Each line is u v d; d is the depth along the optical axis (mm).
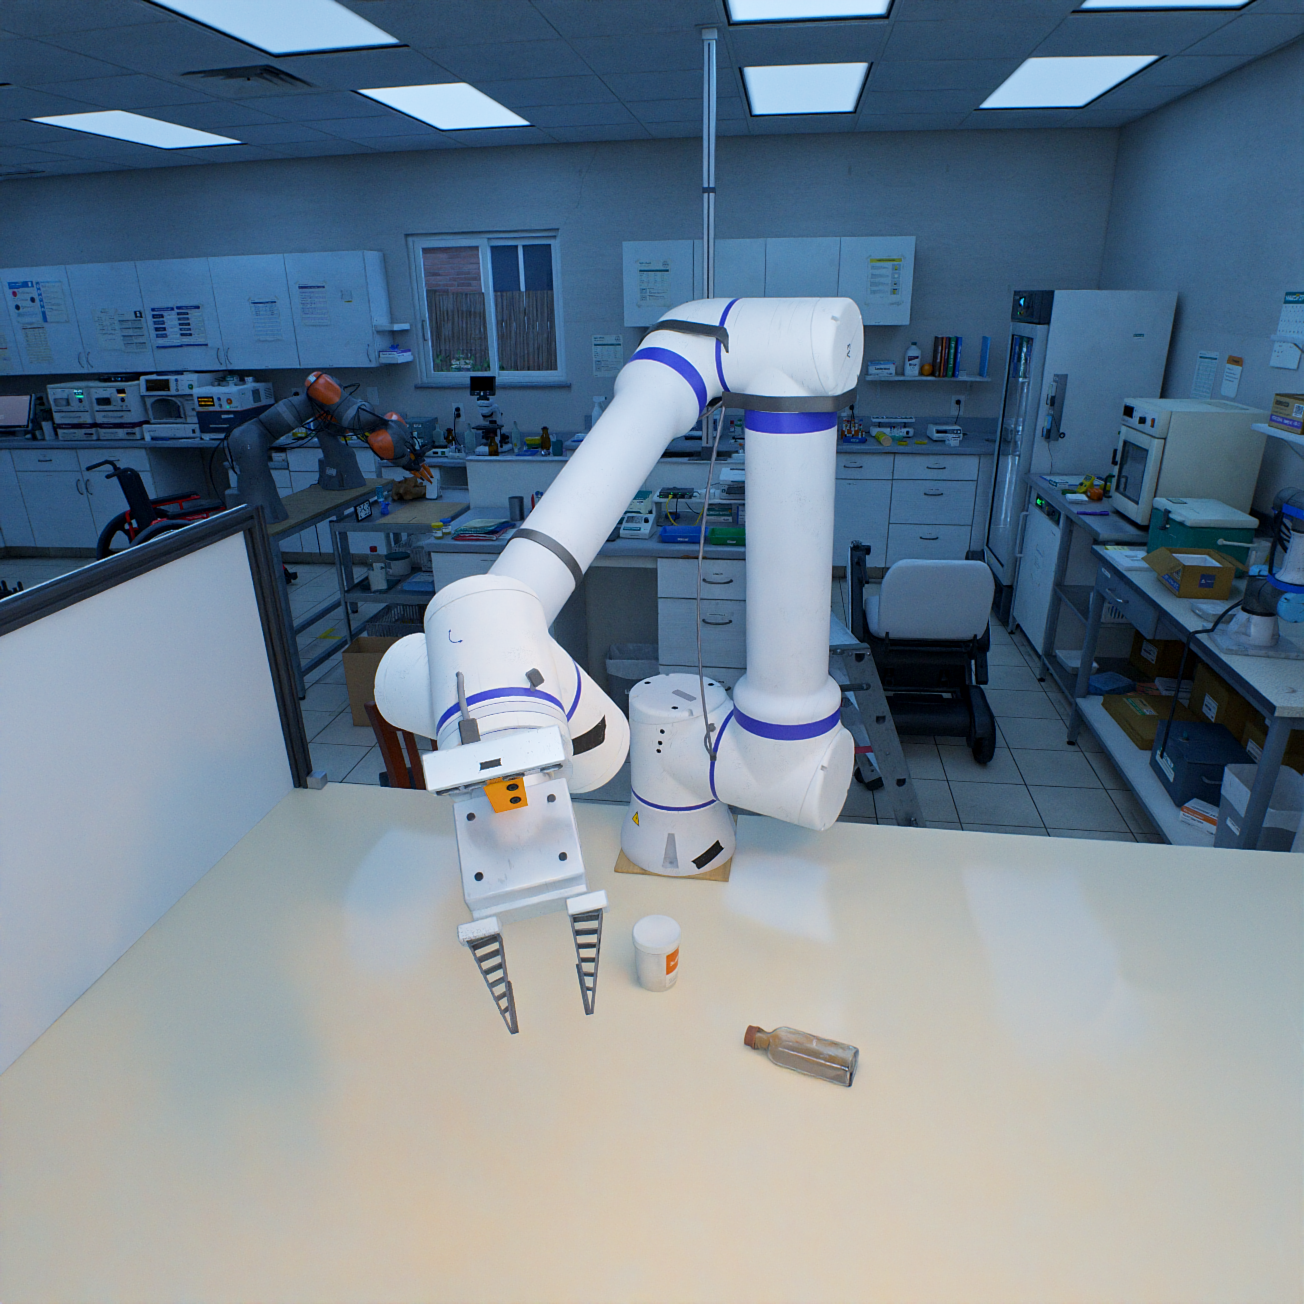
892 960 1235
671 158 5480
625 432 998
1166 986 1173
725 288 5432
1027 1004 1151
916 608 3349
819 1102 1017
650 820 1413
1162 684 3801
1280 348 3330
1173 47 3363
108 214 6108
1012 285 5476
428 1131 988
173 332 6041
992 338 5612
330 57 3413
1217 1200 886
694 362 1056
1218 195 3857
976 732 3420
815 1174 932
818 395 1035
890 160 5309
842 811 3228
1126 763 3074
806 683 1210
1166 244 4411
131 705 1260
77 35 2968
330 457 4676
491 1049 1098
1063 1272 825
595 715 768
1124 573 3049
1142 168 4737
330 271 5733
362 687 3849
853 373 1060
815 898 1367
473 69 3677
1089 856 1452
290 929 1313
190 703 1389
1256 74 3525
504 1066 1073
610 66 3681
